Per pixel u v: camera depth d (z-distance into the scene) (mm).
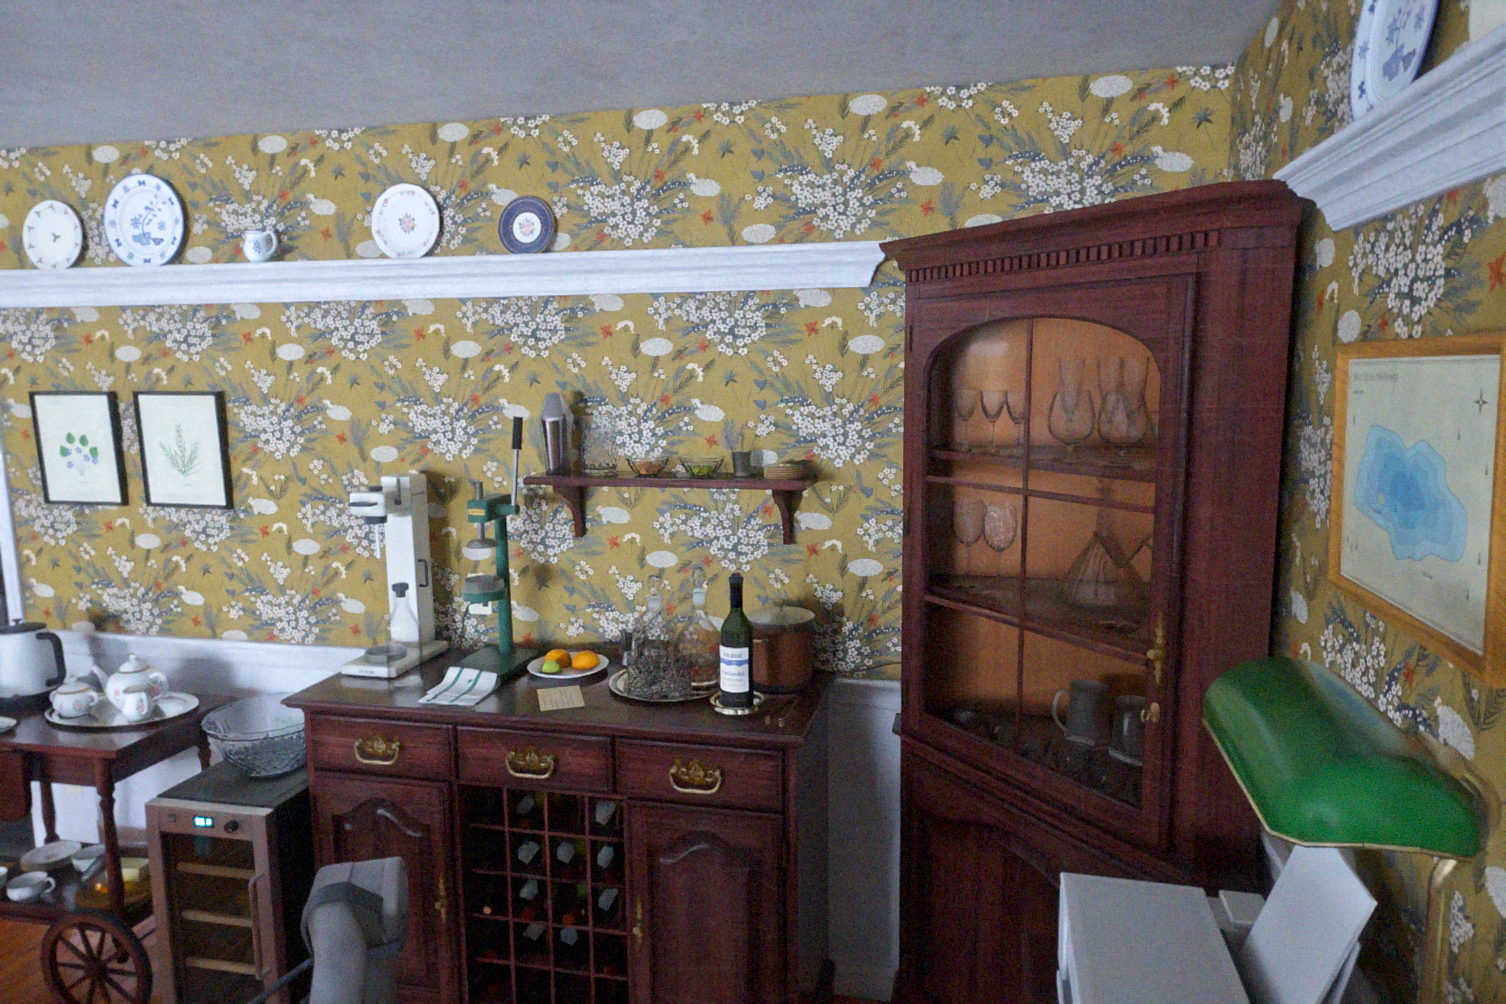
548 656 2541
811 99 2354
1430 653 1131
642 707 2256
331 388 2766
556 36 1912
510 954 2432
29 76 2177
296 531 2859
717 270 2427
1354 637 1361
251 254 2659
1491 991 991
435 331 2667
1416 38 1190
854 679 2521
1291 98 1718
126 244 2831
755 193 2416
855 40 1951
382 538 2797
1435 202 1149
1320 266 1539
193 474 2893
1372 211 1291
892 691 2498
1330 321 1487
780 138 2384
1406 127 1086
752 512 2534
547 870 2341
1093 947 1342
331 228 2694
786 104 2369
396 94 2314
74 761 2565
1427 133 1061
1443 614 1070
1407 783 606
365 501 2469
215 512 2913
